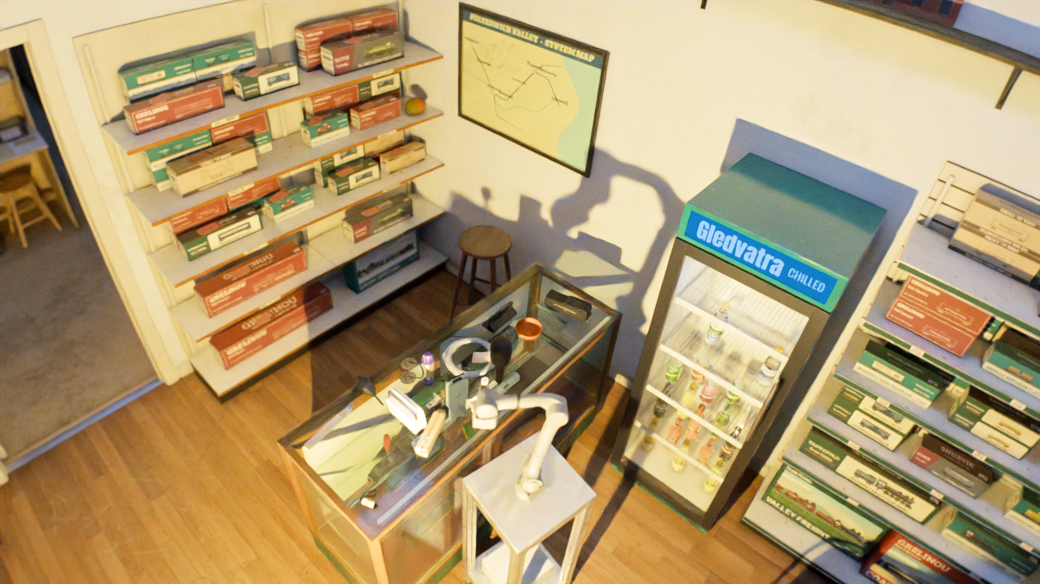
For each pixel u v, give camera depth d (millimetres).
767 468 3158
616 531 2874
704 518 2762
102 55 2248
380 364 3573
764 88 2287
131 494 2705
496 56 3111
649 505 3005
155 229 2799
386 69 3115
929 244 1989
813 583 2725
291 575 2525
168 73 2421
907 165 2062
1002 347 1872
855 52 2010
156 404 3145
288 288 3274
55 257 3999
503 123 3301
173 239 2839
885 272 2289
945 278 1831
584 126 2940
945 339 1953
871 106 2056
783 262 1912
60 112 2206
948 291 1819
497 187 3592
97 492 2680
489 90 3257
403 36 3211
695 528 2923
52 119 2230
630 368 3540
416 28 3427
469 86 3345
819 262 1843
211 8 2533
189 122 2450
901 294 1997
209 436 3035
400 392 2102
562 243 3438
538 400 1747
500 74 3150
